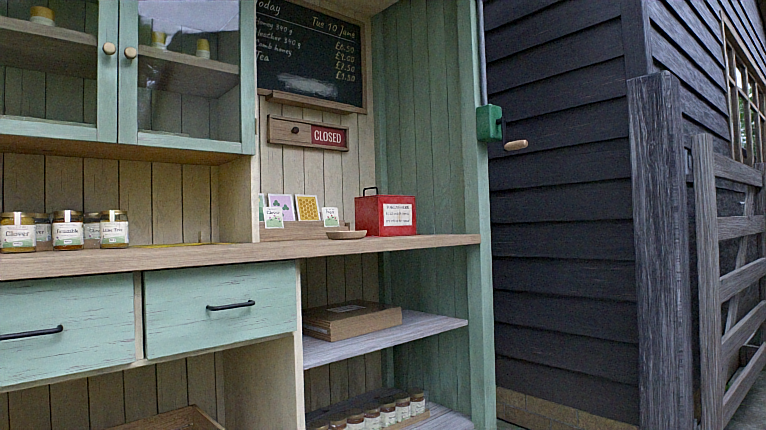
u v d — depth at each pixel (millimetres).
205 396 1490
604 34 1557
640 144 1341
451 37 1740
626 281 1504
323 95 1864
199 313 949
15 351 732
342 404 1828
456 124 1724
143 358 892
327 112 1884
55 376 769
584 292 1615
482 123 1574
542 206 1750
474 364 1612
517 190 1847
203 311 955
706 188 1337
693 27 1978
